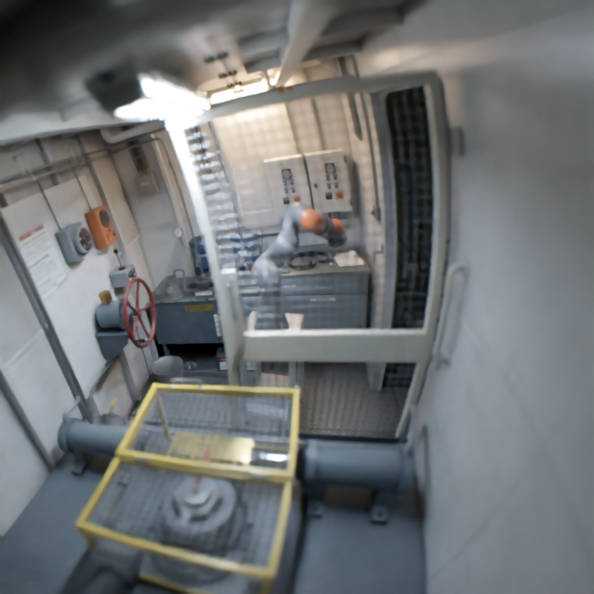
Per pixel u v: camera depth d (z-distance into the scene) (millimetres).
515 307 315
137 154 2493
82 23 215
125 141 2138
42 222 1899
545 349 225
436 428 738
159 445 1528
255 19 573
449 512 544
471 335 519
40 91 388
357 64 861
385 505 841
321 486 1018
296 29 451
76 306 2148
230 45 819
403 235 1543
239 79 1550
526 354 285
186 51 835
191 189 1076
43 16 202
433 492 682
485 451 419
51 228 1962
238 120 1872
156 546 936
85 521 1150
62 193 2044
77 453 1867
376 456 863
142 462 1259
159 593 1109
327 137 1549
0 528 1673
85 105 1288
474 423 490
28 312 1888
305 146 1693
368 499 934
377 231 1370
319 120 1512
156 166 2492
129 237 2832
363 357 994
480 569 320
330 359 1099
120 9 191
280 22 586
